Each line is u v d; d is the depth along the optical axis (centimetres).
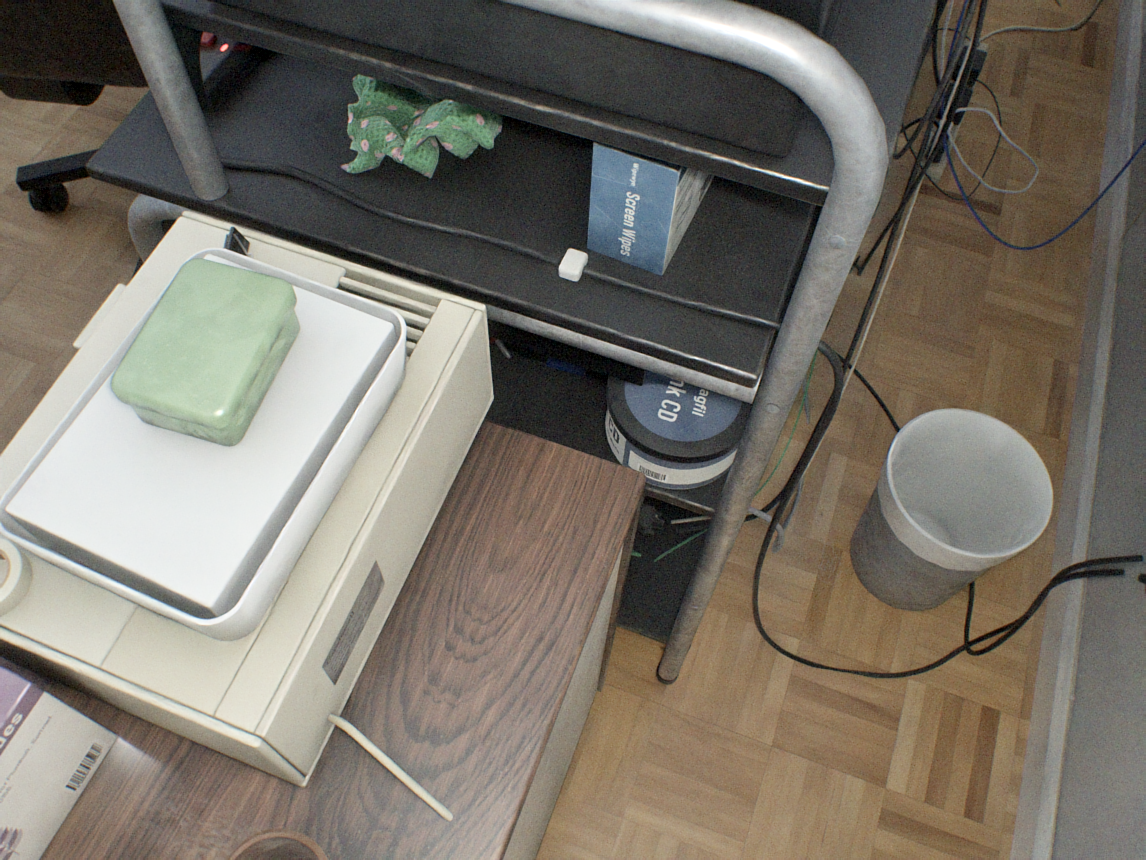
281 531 50.9
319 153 76.3
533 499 71.2
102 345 62.1
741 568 139.4
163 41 61.6
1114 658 114.3
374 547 58.0
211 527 50.4
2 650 58.7
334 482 55.4
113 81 111.6
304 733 56.5
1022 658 133.6
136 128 77.4
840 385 71.7
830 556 140.4
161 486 51.5
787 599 137.3
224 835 59.3
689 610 106.4
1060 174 179.8
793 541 141.7
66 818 59.5
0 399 150.7
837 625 135.5
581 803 123.1
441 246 71.9
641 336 68.2
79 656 52.1
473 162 76.2
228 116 78.2
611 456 94.1
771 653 133.3
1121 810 100.8
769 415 70.1
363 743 59.8
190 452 52.6
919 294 164.9
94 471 51.9
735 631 134.8
